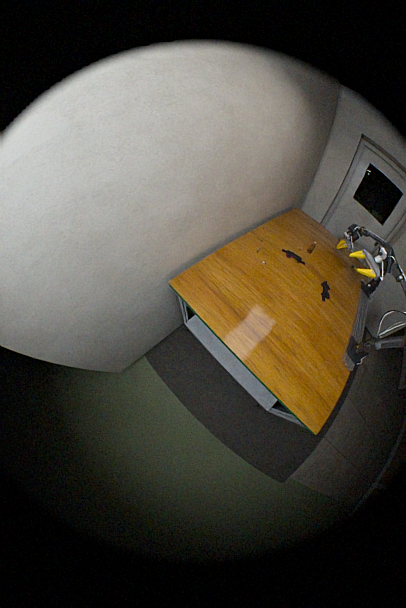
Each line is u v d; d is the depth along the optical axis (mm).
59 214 209
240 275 748
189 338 1372
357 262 916
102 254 394
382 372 1034
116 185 270
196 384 1186
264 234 922
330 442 770
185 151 301
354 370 1146
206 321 634
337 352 559
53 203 177
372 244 977
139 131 179
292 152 528
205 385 1183
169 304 964
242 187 588
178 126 214
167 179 354
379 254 283
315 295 712
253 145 389
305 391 488
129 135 175
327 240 994
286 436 916
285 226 1002
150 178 318
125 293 600
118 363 1014
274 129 331
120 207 328
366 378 1061
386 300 945
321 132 401
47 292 302
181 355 1298
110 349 801
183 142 270
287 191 906
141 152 235
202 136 276
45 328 353
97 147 154
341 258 900
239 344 592
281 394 492
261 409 1018
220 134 292
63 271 316
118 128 142
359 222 999
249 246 853
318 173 935
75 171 164
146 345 1168
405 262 512
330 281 768
